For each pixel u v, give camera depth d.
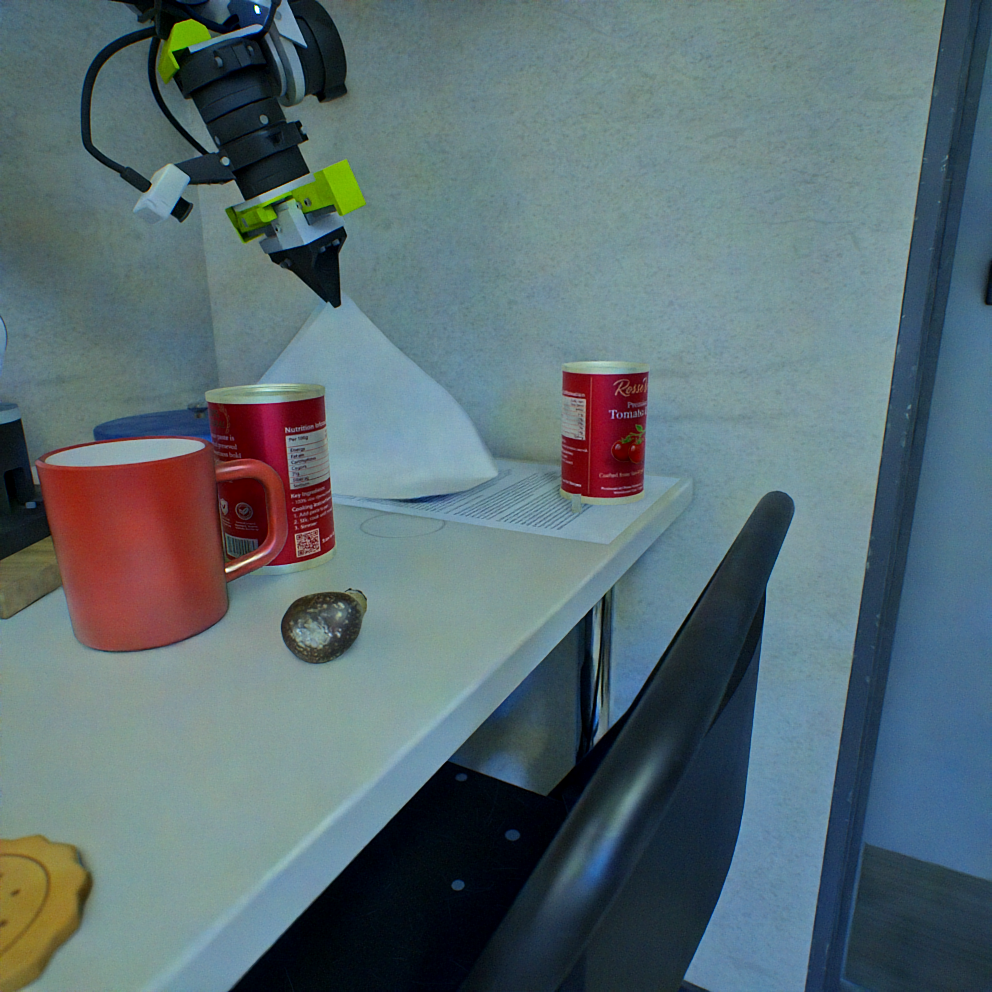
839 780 0.697
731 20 0.583
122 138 0.816
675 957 0.275
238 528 0.424
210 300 0.954
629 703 0.793
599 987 0.204
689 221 0.638
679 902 0.267
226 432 0.408
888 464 0.608
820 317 0.606
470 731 0.302
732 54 0.589
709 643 0.235
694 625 0.250
